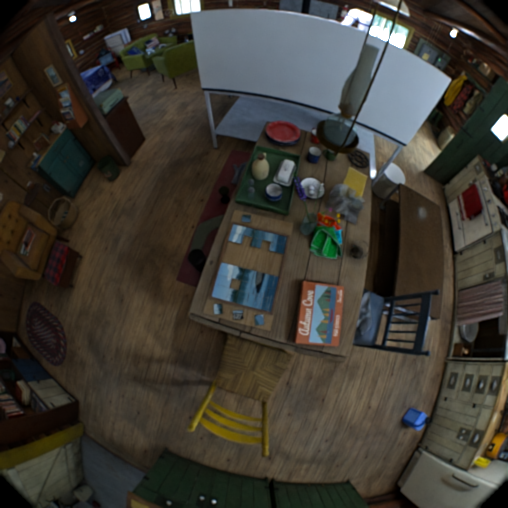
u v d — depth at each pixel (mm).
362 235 1135
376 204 2091
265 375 1154
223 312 980
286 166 1165
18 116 859
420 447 1102
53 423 823
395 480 1000
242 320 971
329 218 1102
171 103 2648
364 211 1188
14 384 819
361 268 1071
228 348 1203
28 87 768
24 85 694
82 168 2024
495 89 611
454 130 2241
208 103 1652
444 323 1653
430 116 2825
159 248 1866
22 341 1387
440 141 2530
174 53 2147
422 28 1426
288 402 1460
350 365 1561
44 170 1421
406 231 1501
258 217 1145
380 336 1640
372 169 1974
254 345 1213
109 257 1822
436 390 1398
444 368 1477
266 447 667
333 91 1198
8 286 1322
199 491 803
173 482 814
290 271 1058
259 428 832
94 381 1401
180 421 1362
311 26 760
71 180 1906
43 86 852
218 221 1459
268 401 1462
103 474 956
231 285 1023
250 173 1241
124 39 2834
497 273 1096
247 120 2150
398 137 1309
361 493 995
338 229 1091
